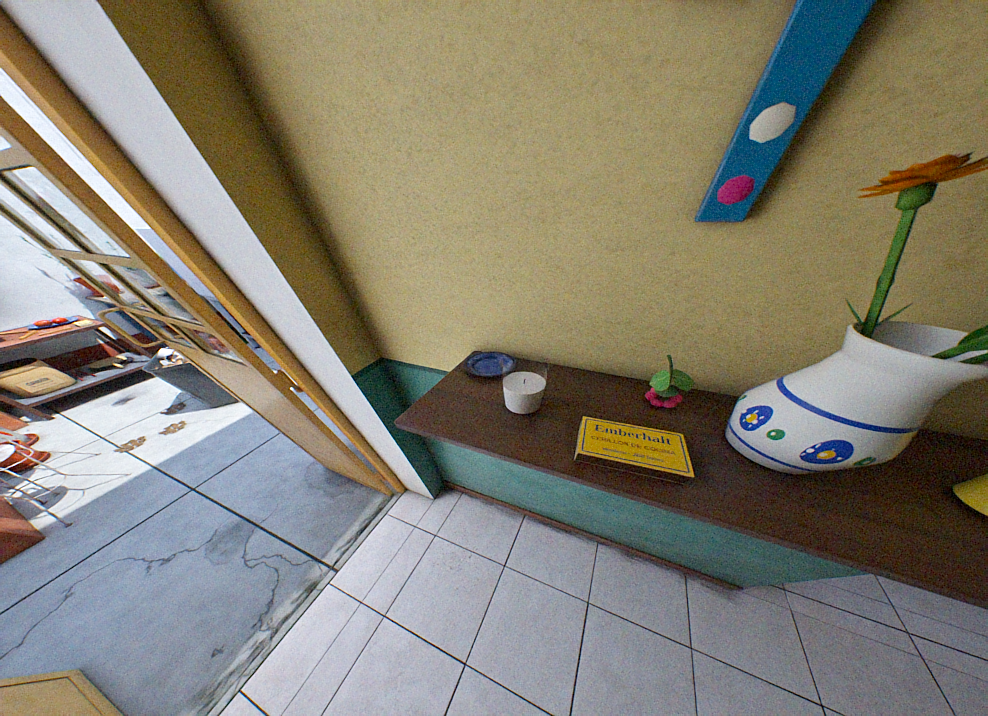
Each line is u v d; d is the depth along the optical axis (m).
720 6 0.184
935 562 0.215
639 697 0.772
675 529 0.793
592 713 0.750
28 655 0.874
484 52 0.238
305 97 0.315
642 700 0.768
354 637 0.892
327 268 0.491
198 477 1.427
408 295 0.490
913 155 0.199
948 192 0.205
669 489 0.273
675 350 0.380
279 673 0.828
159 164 0.351
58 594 1.009
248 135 0.347
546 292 0.386
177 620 0.939
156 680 0.821
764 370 0.355
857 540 0.230
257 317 0.552
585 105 0.240
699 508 0.256
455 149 0.299
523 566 1.051
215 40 0.301
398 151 0.322
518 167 0.290
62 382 1.872
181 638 0.899
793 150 0.217
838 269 0.258
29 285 1.880
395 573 1.041
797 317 0.298
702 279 0.305
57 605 0.982
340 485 1.367
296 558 1.093
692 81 0.210
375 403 0.715
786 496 0.264
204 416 1.834
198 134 0.310
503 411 0.378
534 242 0.342
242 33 0.292
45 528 1.218
